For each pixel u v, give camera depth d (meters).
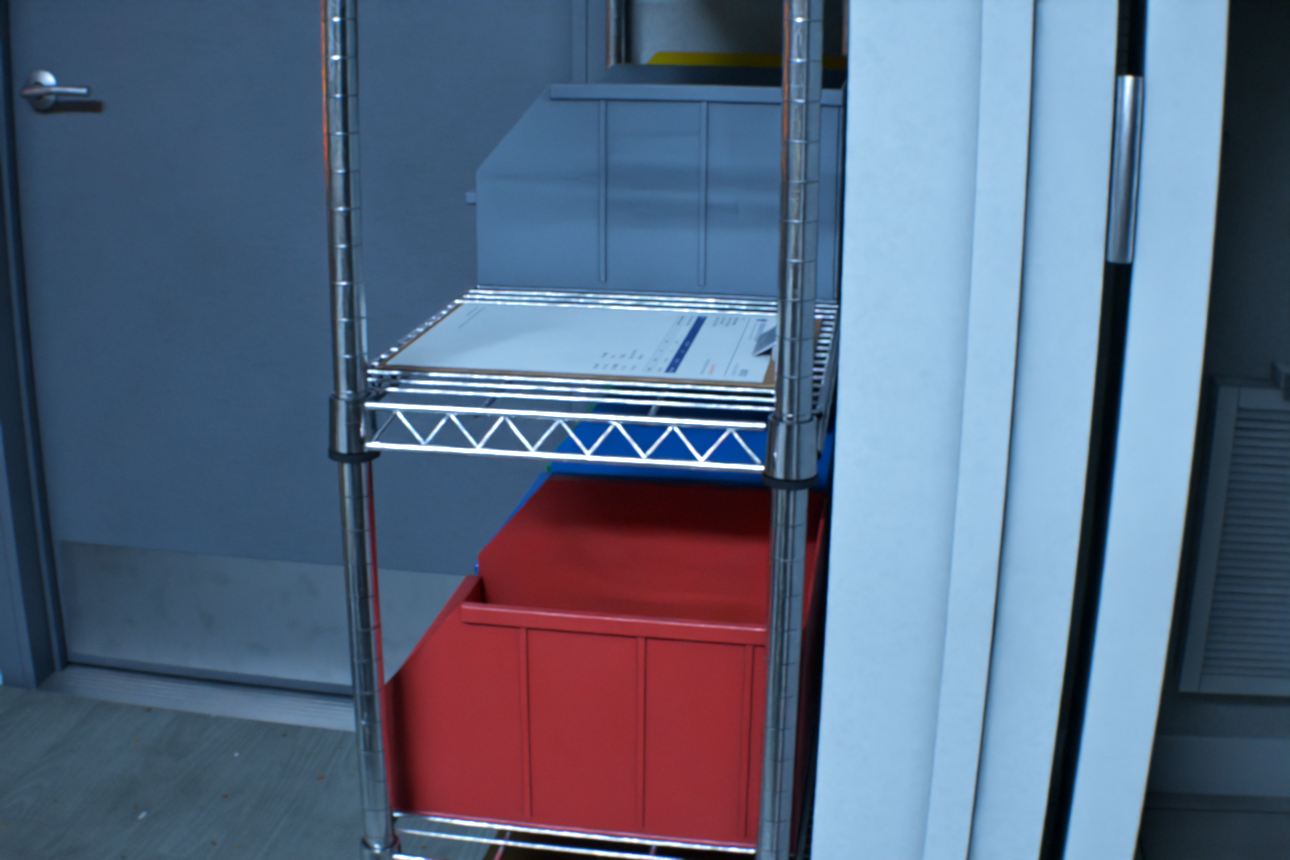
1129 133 0.770
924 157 0.801
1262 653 2.041
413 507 2.364
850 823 0.927
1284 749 2.130
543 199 1.363
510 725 1.164
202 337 2.343
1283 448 1.953
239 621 2.482
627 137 1.333
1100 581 0.908
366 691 1.117
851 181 0.812
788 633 1.044
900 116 0.797
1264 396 1.932
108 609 2.525
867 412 0.848
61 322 2.381
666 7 1.985
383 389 1.075
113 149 2.277
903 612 0.880
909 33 0.783
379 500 2.371
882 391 0.843
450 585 2.391
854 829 0.927
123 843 2.042
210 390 2.368
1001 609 0.868
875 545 0.870
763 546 1.400
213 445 2.396
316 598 2.442
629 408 1.719
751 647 1.107
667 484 1.406
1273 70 1.862
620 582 1.436
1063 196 0.793
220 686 2.520
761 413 1.694
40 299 2.376
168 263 2.317
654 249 1.359
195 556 2.461
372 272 2.262
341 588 2.428
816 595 1.229
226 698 2.476
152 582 2.492
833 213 1.321
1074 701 1.486
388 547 2.392
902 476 0.856
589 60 2.013
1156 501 0.831
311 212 2.251
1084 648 1.252
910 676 0.891
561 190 1.358
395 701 1.176
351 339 1.038
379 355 1.167
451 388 2.294
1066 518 0.845
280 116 2.215
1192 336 0.799
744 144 1.317
